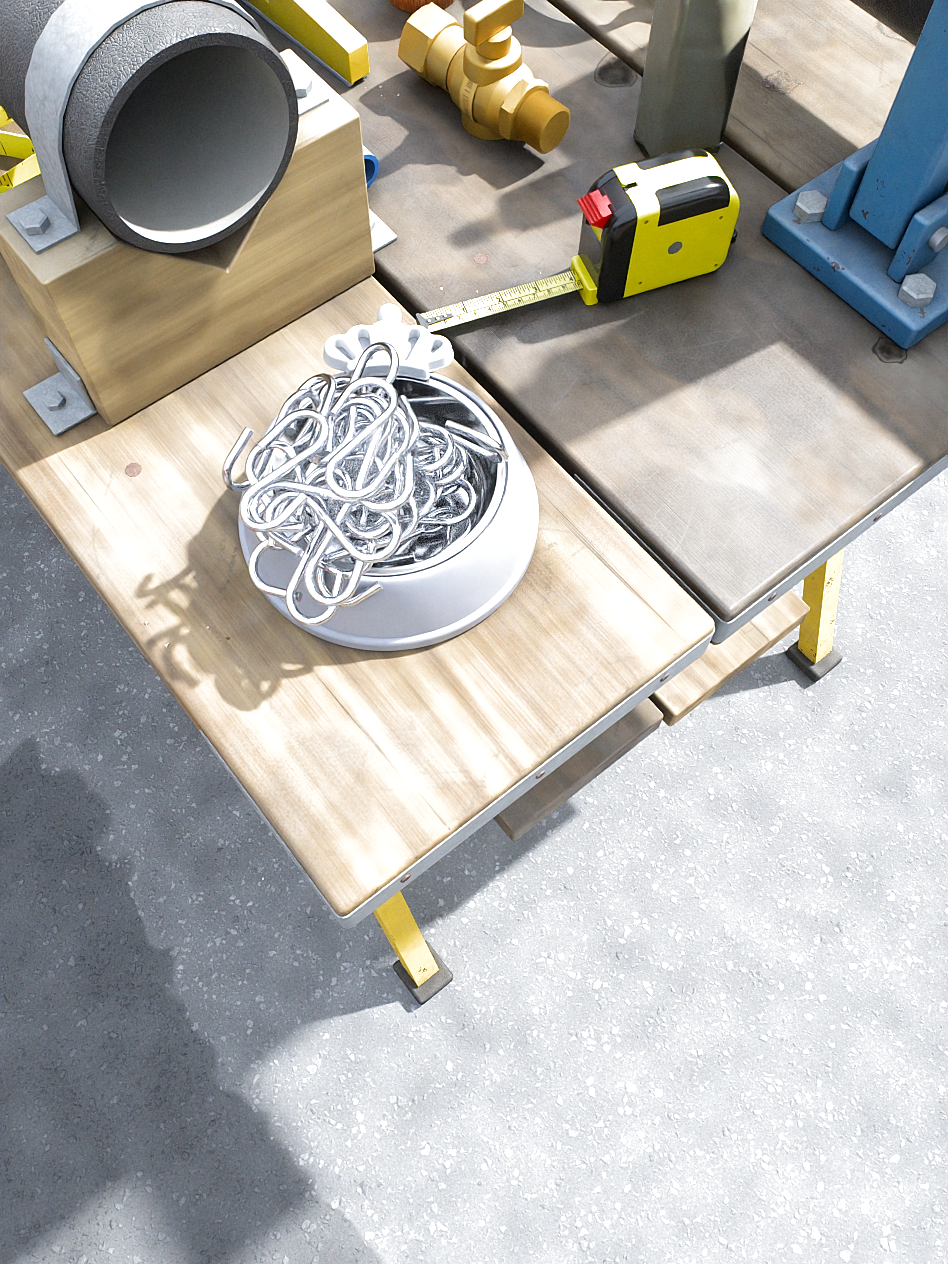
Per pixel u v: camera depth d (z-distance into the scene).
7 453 0.675
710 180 0.670
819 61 0.827
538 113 0.747
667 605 0.631
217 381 0.699
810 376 0.701
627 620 0.627
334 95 0.634
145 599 0.632
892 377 0.701
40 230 0.583
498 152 0.787
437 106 0.807
